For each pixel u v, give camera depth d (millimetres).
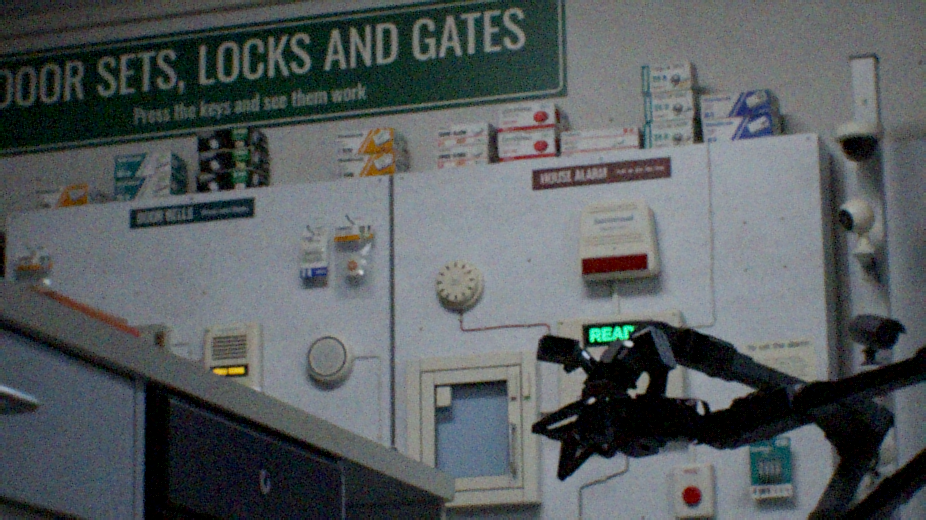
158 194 5802
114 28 6089
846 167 5432
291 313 5622
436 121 5779
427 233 5564
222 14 6007
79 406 2036
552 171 5503
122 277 5769
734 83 5581
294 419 2438
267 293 5650
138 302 5744
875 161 5192
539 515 5350
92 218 5826
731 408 2813
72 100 6078
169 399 2169
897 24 5496
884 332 4956
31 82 6124
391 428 5501
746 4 5612
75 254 5819
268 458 2362
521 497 5328
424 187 5589
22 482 1934
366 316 5566
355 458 2583
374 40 5867
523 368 5388
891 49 5488
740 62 5588
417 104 5799
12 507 1936
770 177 5353
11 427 1925
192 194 5760
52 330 1980
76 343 2017
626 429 2868
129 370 2111
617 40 5687
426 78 5806
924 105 5439
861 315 5040
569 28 5729
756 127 5407
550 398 5398
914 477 2708
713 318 5322
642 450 2905
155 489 2146
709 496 5217
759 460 5191
